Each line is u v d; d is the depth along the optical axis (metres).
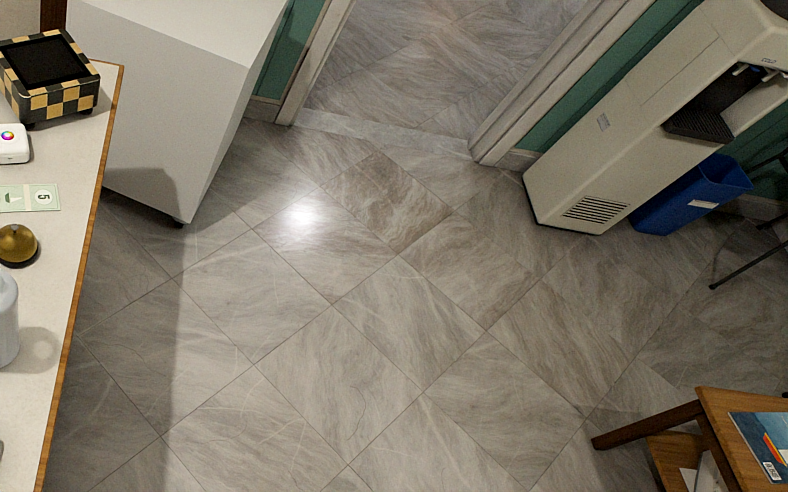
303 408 2.018
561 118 2.576
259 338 2.142
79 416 1.892
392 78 3.109
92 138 1.256
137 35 1.700
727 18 1.951
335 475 1.908
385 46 3.259
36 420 0.914
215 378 2.031
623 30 2.212
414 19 3.451
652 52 2.211
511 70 3.309
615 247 2.661
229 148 2.650
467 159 2.843
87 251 1.100
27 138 1.230
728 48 1.931
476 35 3.453
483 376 2.192
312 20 2.341
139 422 1.909
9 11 2.480
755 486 1.592
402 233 2.522
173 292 2.196
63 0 2.310
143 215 2.373
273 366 2.089
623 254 2.645
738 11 1.919
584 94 2.466
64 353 0.983
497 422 2.096
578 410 2.171
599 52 2.295
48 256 1.080
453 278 2.427
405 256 2.454
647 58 2.227
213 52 1.685
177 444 1.888
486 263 2.497
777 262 2.763
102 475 1.803
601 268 2.578
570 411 2.164
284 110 2.710
